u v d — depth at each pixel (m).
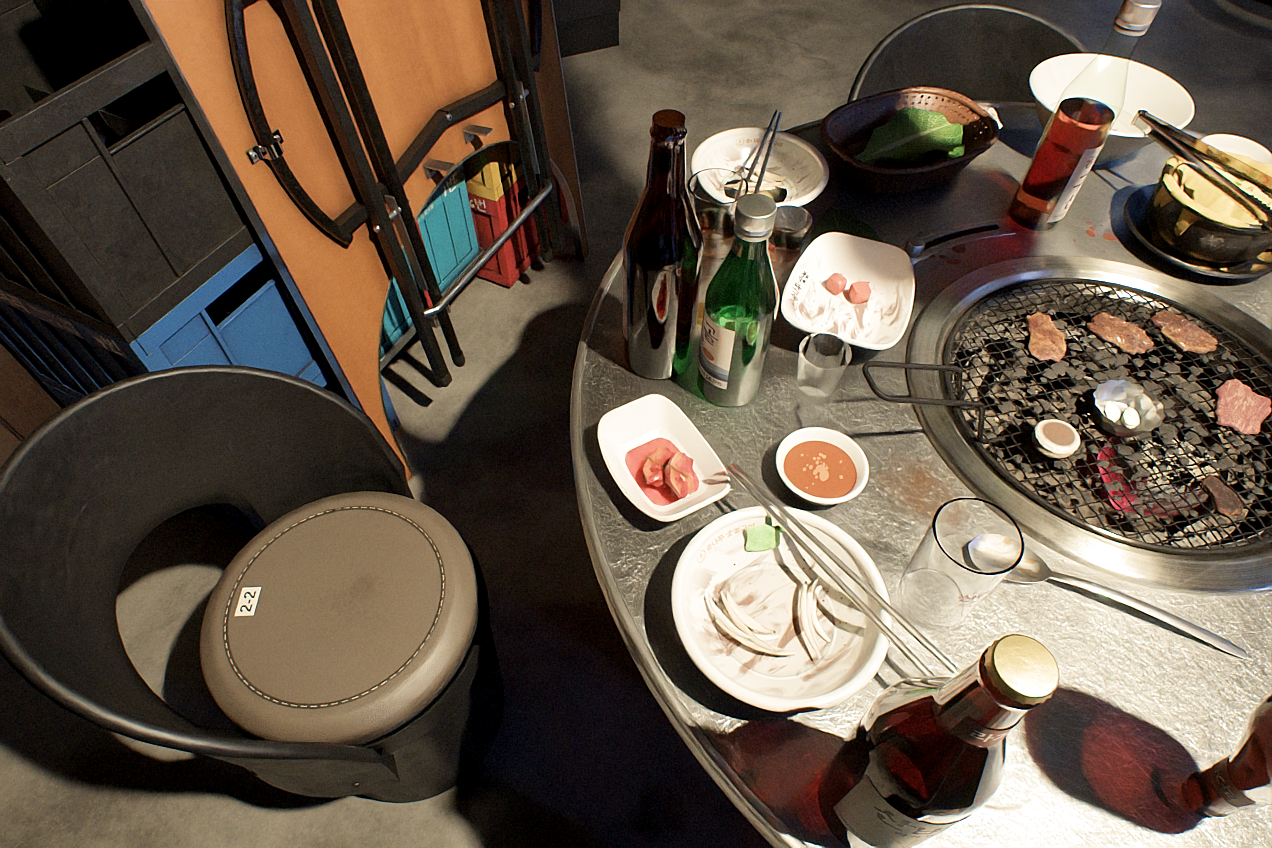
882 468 0.703
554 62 1.552
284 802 1.169
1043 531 0.654
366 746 0.858
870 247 0.832
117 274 0.922
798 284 0.824
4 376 1.268
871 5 2.805
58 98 0.789
